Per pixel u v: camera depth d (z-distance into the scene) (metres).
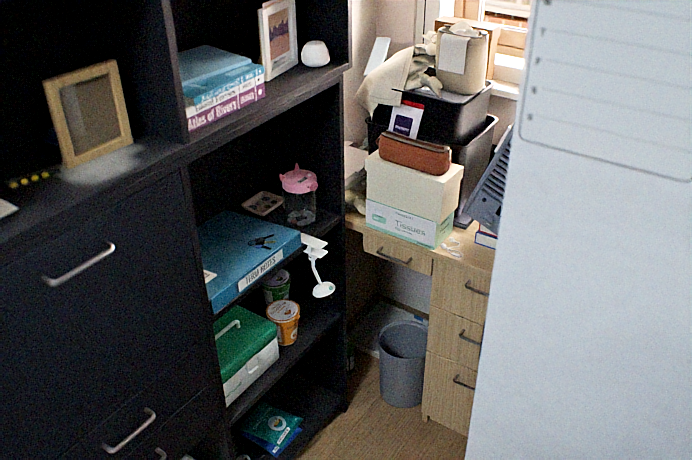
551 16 0.830
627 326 0.982
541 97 0.889
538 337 1.091
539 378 1.133
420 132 1.768
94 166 1.139
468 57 1.634
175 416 1.430
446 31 1.702
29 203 1.037
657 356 0.976
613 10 0.783
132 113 1.248
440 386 2.027
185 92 1.243
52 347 1.085
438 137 1.741
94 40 1.209
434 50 1.722
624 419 1.068
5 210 1.017
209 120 1.282
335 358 2.101
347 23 1.521
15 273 0.981
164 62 1.124
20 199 1.048
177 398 1.416
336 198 1.756
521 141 0.940
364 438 2.131
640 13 0.767
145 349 1.281
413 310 2.662
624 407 1.056
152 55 1.133
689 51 0.756
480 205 1.665
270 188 1.891
